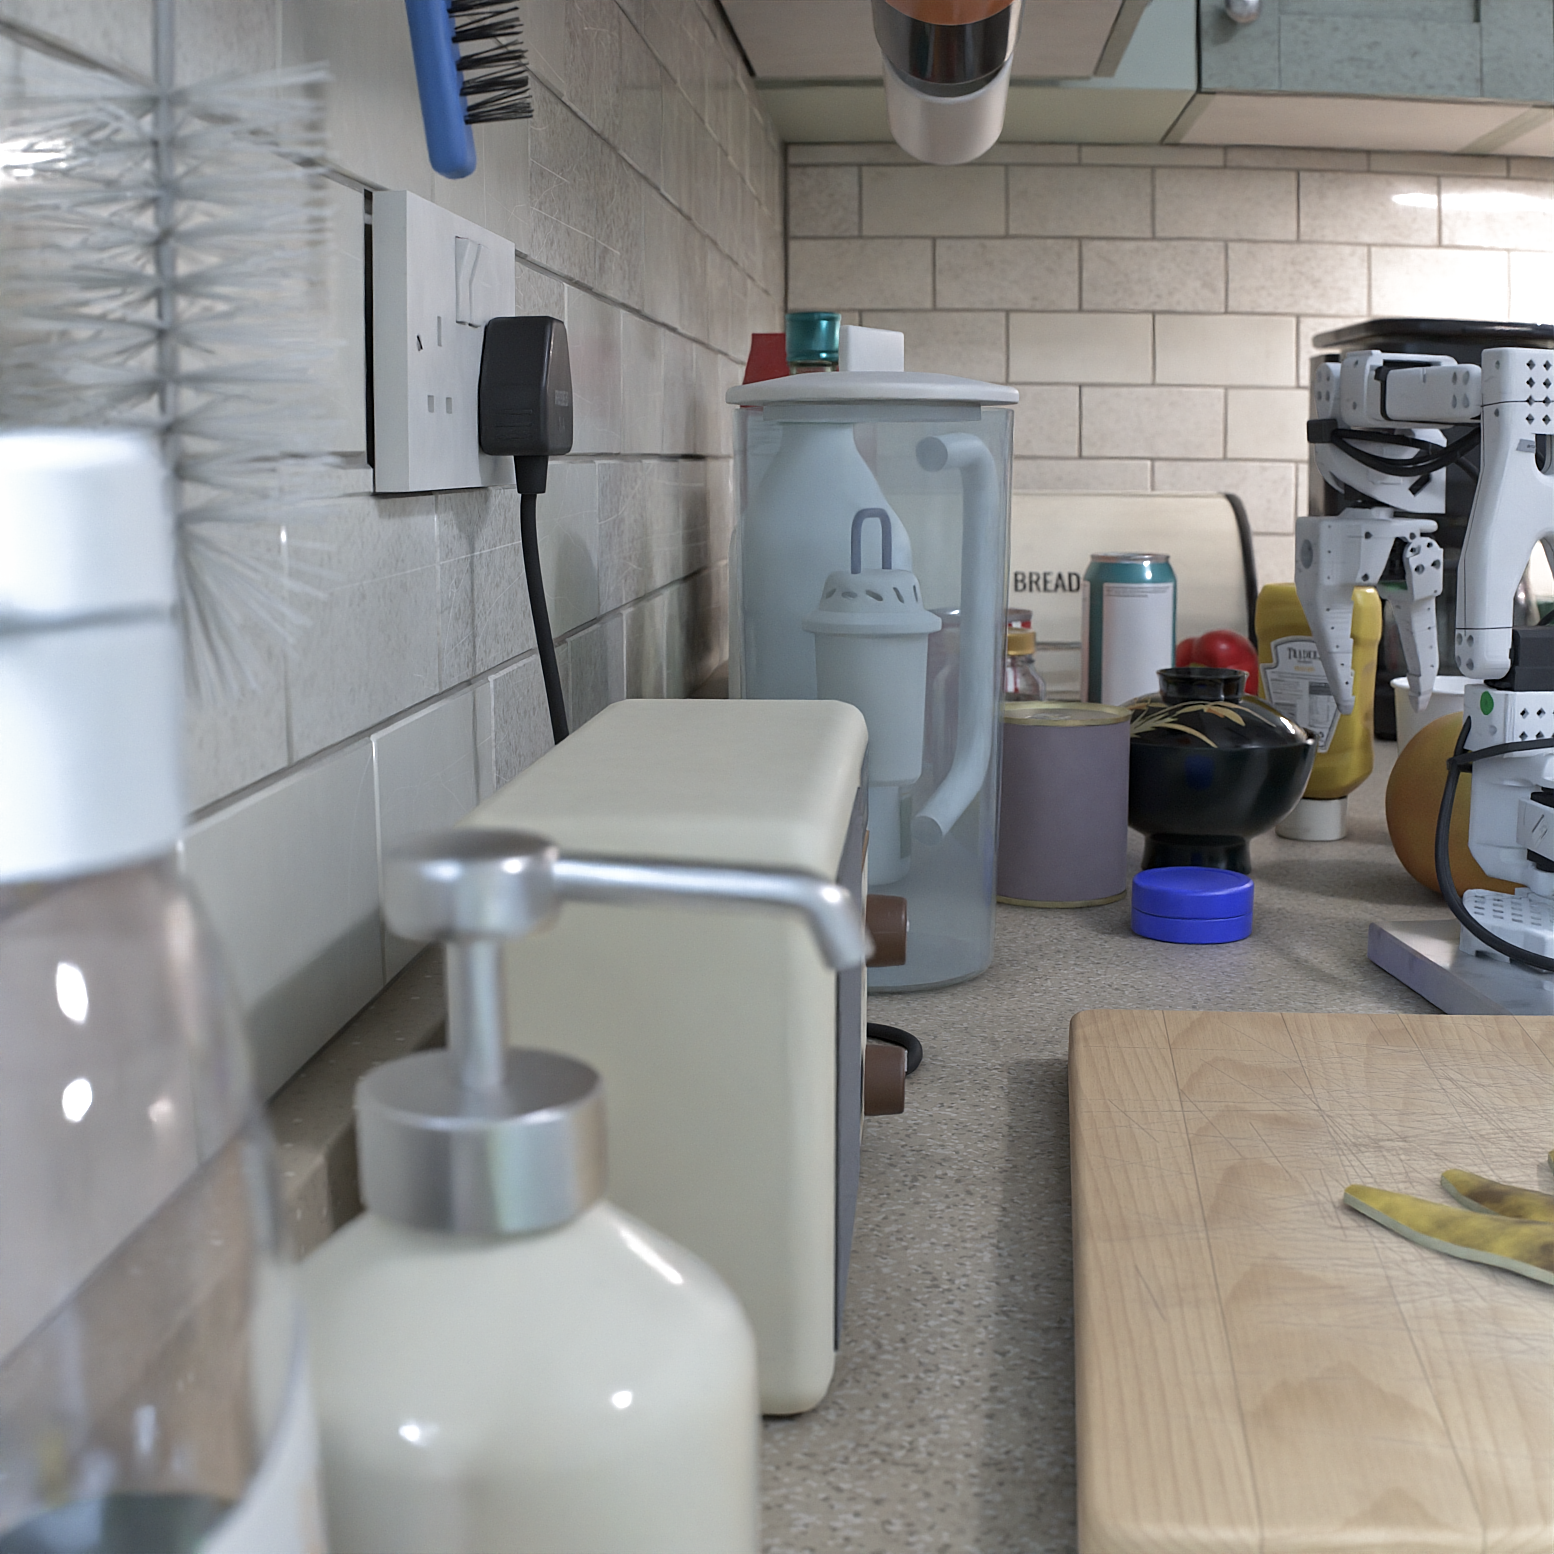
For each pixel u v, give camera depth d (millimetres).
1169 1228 493
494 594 711
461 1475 237
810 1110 422
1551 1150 540
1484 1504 349
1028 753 943
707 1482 255
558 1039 423
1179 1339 428
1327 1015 683
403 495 587
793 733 543
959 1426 435
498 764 723
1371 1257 470
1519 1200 485
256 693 458
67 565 152
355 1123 467
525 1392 243
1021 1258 531
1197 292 2011
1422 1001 778
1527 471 799
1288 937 888
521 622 758
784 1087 420
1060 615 1751
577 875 258
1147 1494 360
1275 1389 402
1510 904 800
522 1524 239
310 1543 180
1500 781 830
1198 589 1750
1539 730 815
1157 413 2035
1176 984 811
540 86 770
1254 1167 535
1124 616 1336
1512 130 1803
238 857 447
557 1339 249
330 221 504
